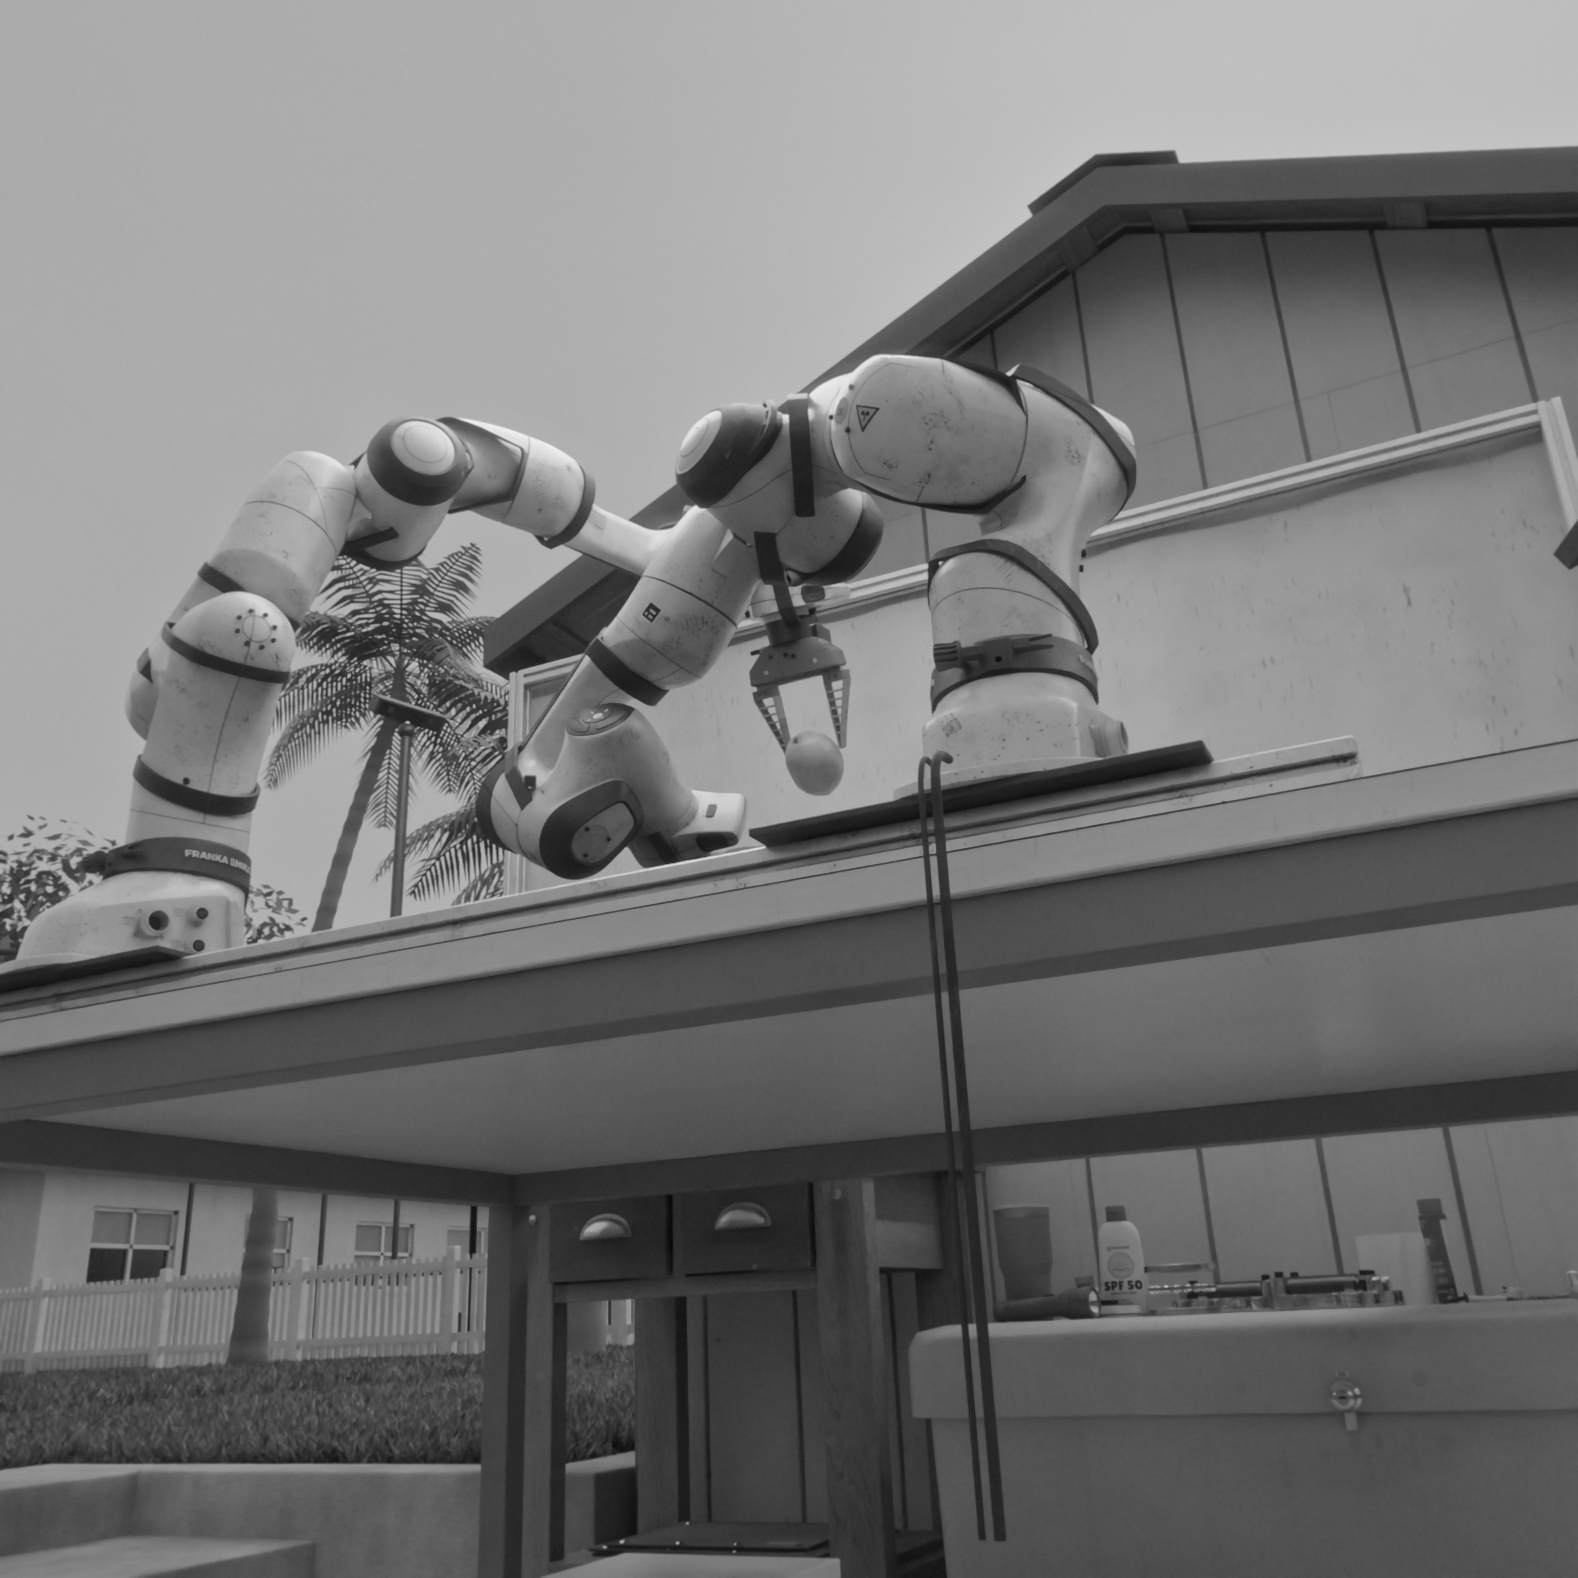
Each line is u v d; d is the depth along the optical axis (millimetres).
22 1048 1207
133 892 1281
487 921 1055
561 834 1397
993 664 988
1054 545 1052
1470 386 2767
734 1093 1596
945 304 3157
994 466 1084
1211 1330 1898
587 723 1435
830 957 916
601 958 993
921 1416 2035
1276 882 809
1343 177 2805
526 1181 2282
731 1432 2801
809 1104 1700
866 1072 1498
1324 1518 1794
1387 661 2019
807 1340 2788
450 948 1040
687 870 986
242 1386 6982
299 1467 3131
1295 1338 1845
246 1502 3092
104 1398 6383
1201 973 1120
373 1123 1698
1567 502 1934
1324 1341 1829
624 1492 2814
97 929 1243
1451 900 767
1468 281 2833
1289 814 808
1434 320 2841
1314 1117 1809
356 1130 1747
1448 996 1246
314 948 1120
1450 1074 1687
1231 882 820
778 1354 2806
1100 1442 1937
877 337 3216
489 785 1492
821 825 931
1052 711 914
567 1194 2243
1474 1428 1750
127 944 1258
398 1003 1058
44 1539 3032
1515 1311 1754
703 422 1364
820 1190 2315
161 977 1184
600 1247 2448
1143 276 3182
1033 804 890
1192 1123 1870
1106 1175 2625
